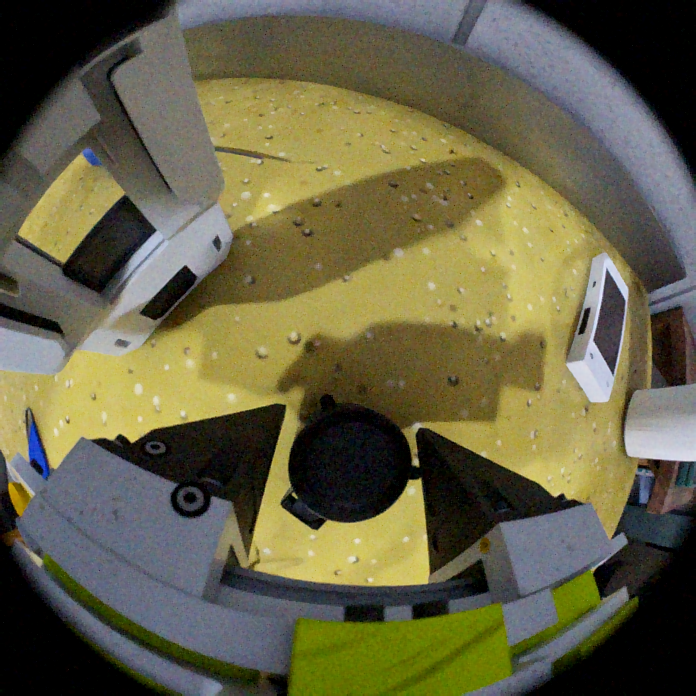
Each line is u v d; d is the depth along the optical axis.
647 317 0.165
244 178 0.128
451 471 0.074
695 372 0.137
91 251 0.053
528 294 0.137
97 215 0.114
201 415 0.108
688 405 0.065
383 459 0.092
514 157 0.157
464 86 0.115
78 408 0.098
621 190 0.108
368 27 0.085
